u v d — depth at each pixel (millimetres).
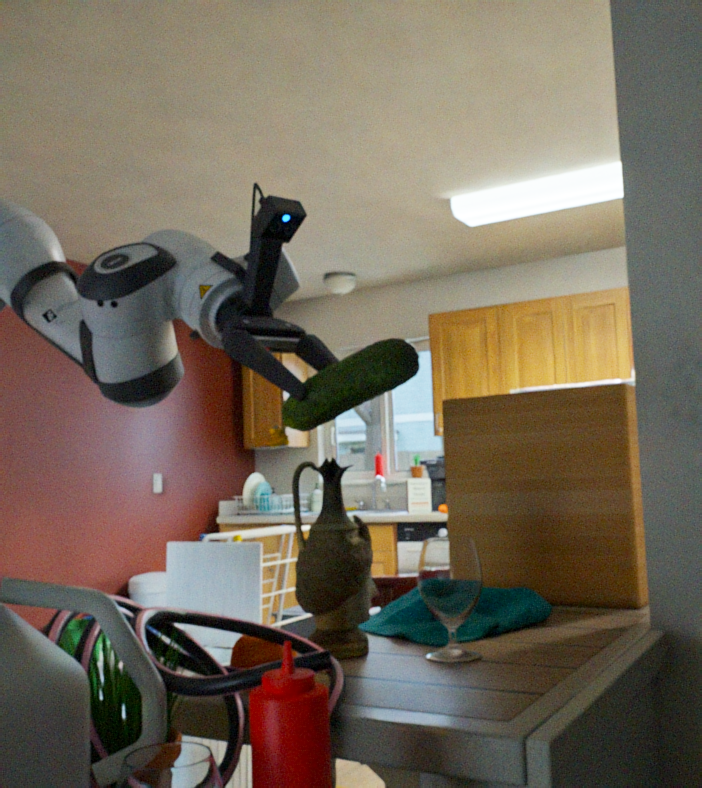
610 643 1009
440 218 4402
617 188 3802
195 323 926
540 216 4429
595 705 766
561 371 4884
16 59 2633
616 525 1269
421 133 3308
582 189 3808
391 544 5049
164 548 5429
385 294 5871
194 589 3113
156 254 938
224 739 799
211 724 807
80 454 4889
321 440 6106
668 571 1083
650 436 1104
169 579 3177
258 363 824
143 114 3052
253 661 851
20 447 4535
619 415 1275
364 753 725
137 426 5303
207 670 812
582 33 2598
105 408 5082
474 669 896
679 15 1118
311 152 3459
